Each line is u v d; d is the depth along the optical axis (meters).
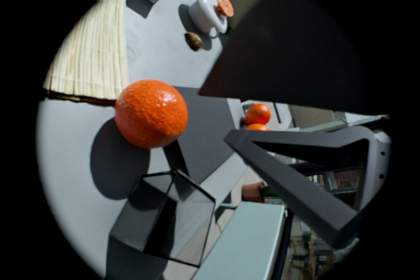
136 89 0.146
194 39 0.367
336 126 4.010
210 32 0.493
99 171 0.164
